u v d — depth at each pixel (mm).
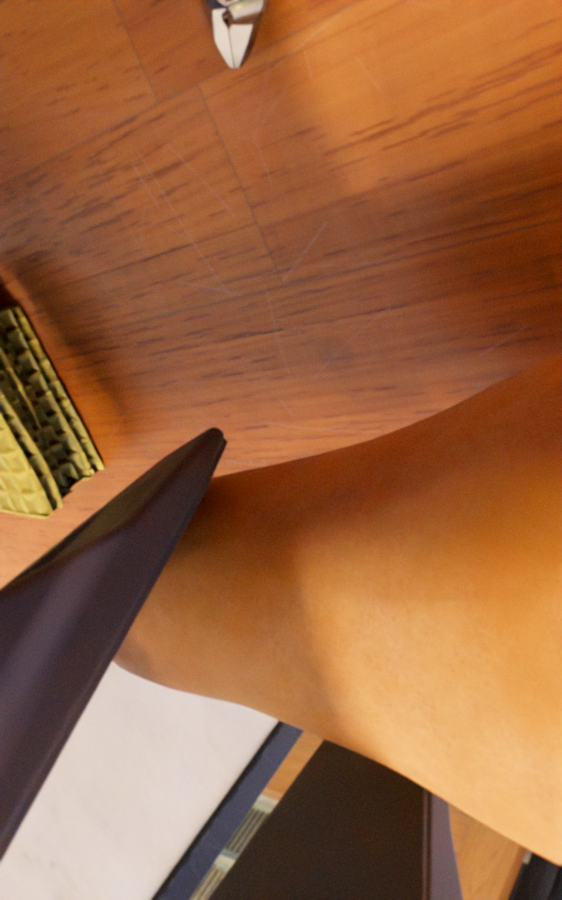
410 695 87
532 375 92
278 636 99
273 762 809
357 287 158
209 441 113
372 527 92
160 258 183
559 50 116
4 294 225
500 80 122
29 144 186
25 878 609
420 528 87
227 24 135
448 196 137
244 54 137
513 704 78
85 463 242
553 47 116
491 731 80
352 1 128
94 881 654
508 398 90
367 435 179
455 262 143
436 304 150
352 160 143
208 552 108
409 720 88
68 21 160
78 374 227
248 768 788
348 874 114
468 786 87
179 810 725
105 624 83
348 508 96
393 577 88
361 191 146
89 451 243
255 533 104
